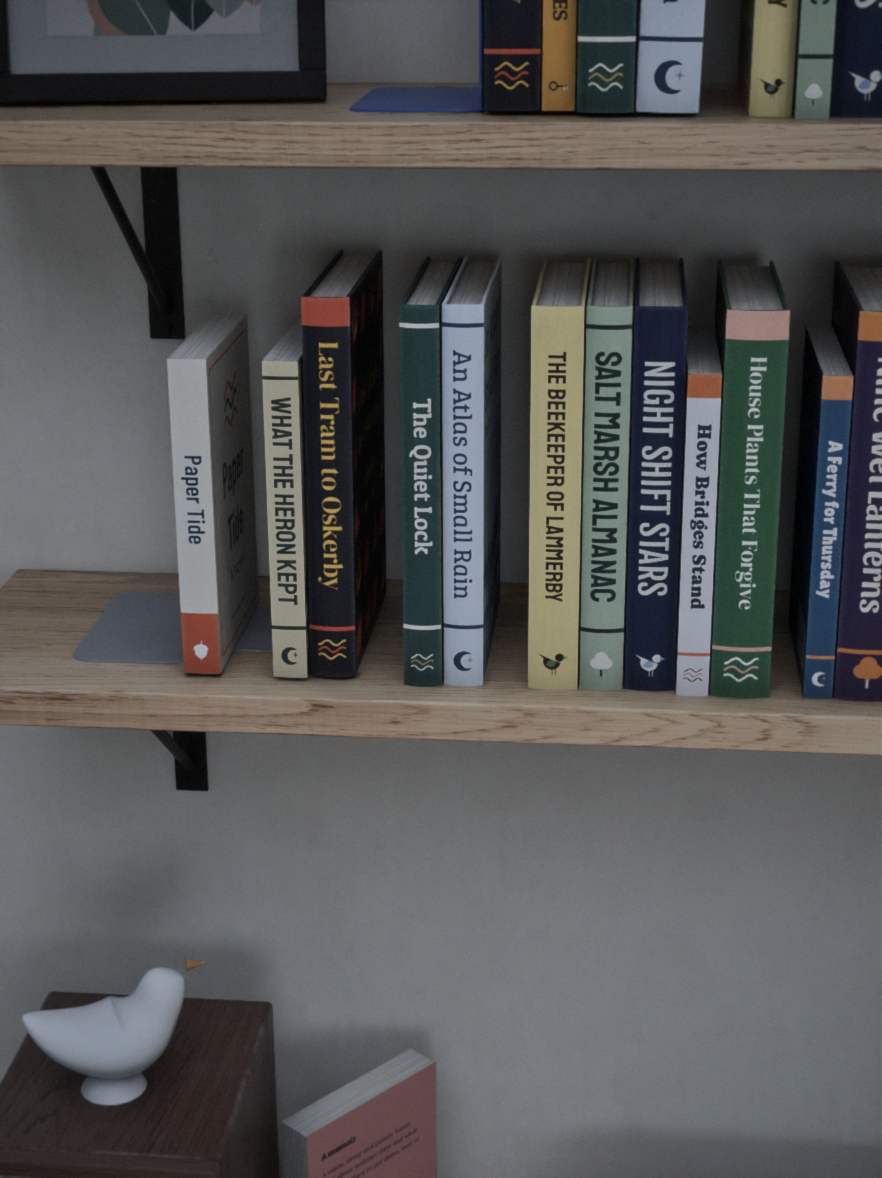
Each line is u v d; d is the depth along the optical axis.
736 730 1.158
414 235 1.298
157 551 1.393
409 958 1.484
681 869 1.436
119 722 1.197
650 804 1.421
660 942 1.458
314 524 1.172
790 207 1.267
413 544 1.165
